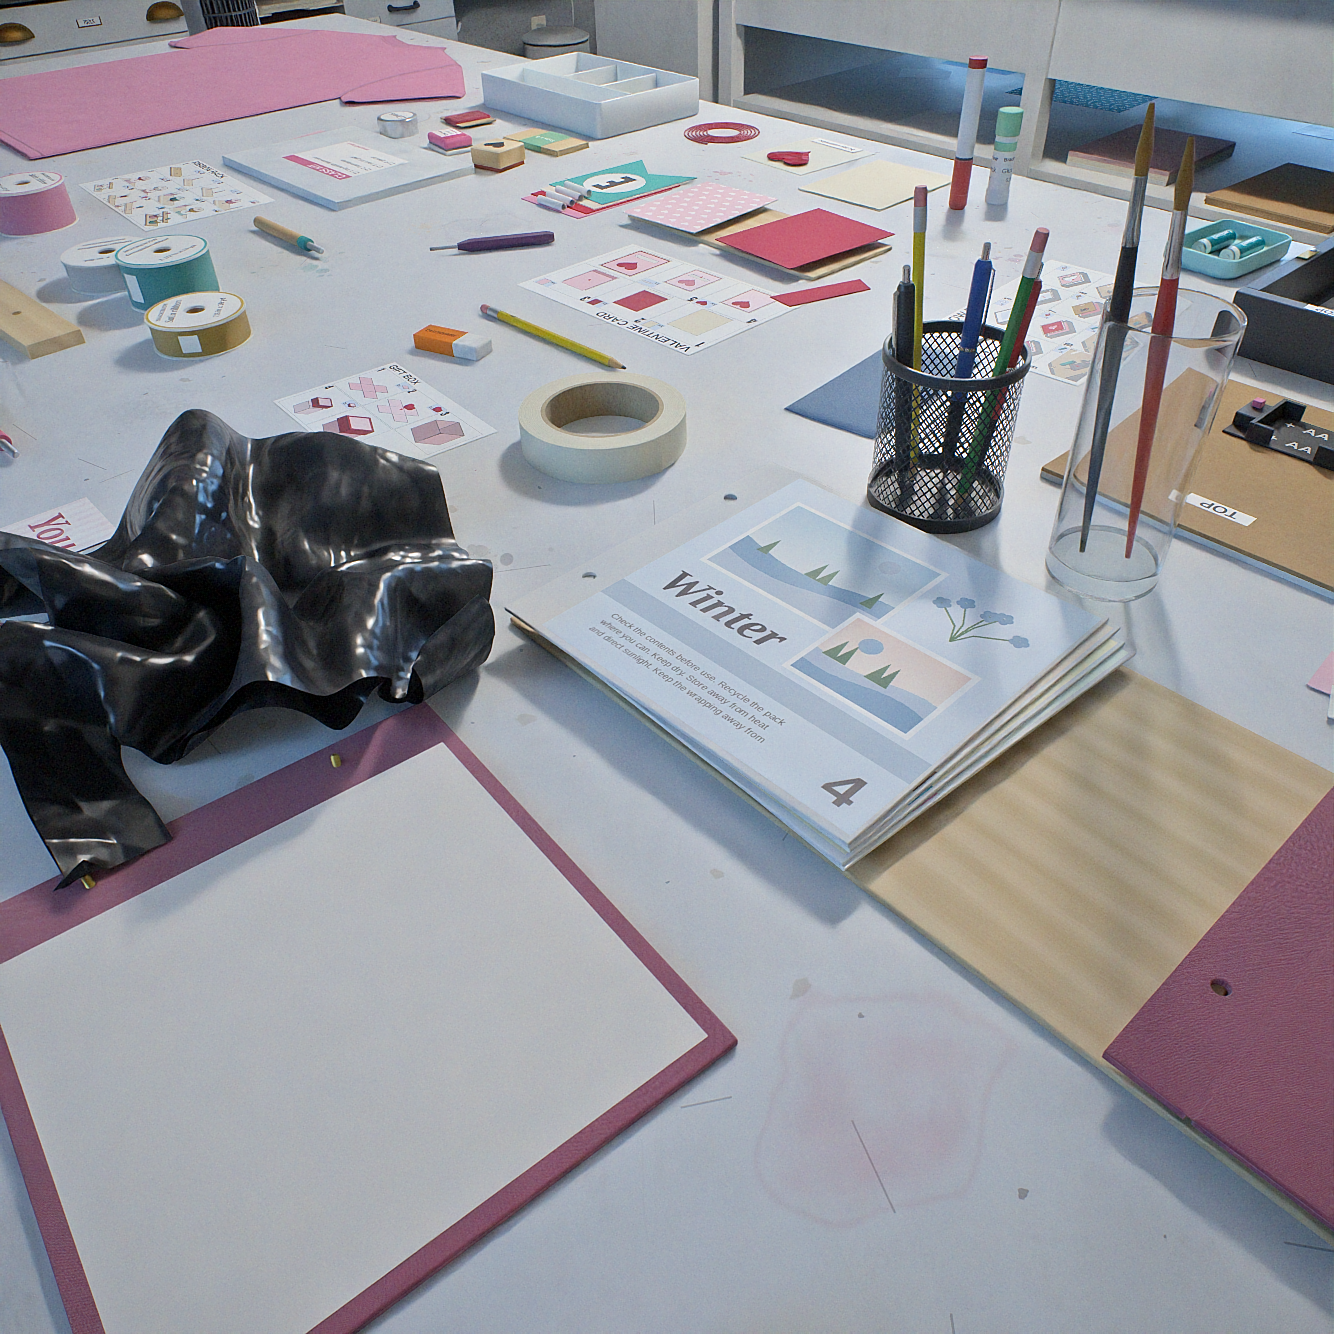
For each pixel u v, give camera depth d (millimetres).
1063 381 788
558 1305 325
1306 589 590
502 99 1419
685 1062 381
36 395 811
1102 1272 329
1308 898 414
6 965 418
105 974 414
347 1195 348
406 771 493
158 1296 326
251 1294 326
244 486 644
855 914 432
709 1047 385
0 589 532
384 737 511
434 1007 400
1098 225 1042
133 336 892
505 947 419
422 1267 331
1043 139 2176
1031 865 444
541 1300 327
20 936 429
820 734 482
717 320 887
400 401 788
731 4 2555
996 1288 326
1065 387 782
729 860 455
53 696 488
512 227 1078
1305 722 510
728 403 775
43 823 458
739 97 2696
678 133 1332
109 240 999
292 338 881
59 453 741
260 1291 326
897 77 2820
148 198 1177
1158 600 585
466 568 566
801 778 462
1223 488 658
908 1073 380
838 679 510
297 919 432
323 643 523
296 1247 336
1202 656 549
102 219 1127
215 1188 350
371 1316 321
